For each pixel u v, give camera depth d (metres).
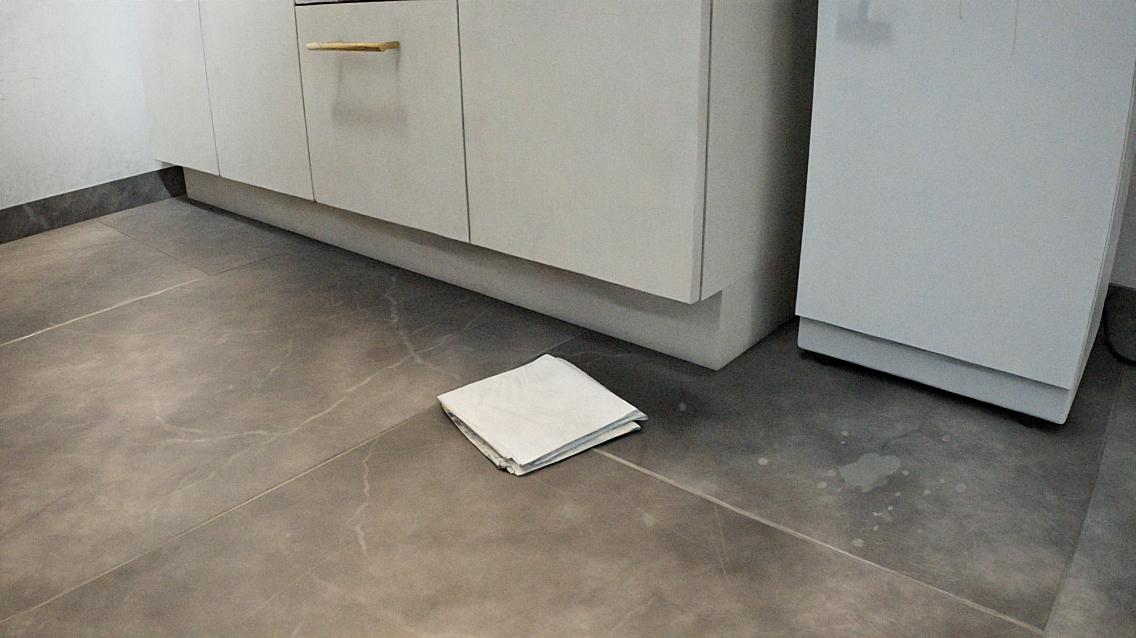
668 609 0.559
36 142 1.454
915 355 0.826
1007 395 0.769
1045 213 0.678
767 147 0.868
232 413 0.825
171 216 1.568
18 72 1.388
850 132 0.781
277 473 0.722
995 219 0.711
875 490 0.683
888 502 0.666
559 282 1.025
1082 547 0.589
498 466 0.730
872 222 0.796
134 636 0.522
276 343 0.988
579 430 0.762
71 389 0.872
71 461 0.731
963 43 0.680
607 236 0.864
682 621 0.548
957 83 0.695
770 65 0.830
